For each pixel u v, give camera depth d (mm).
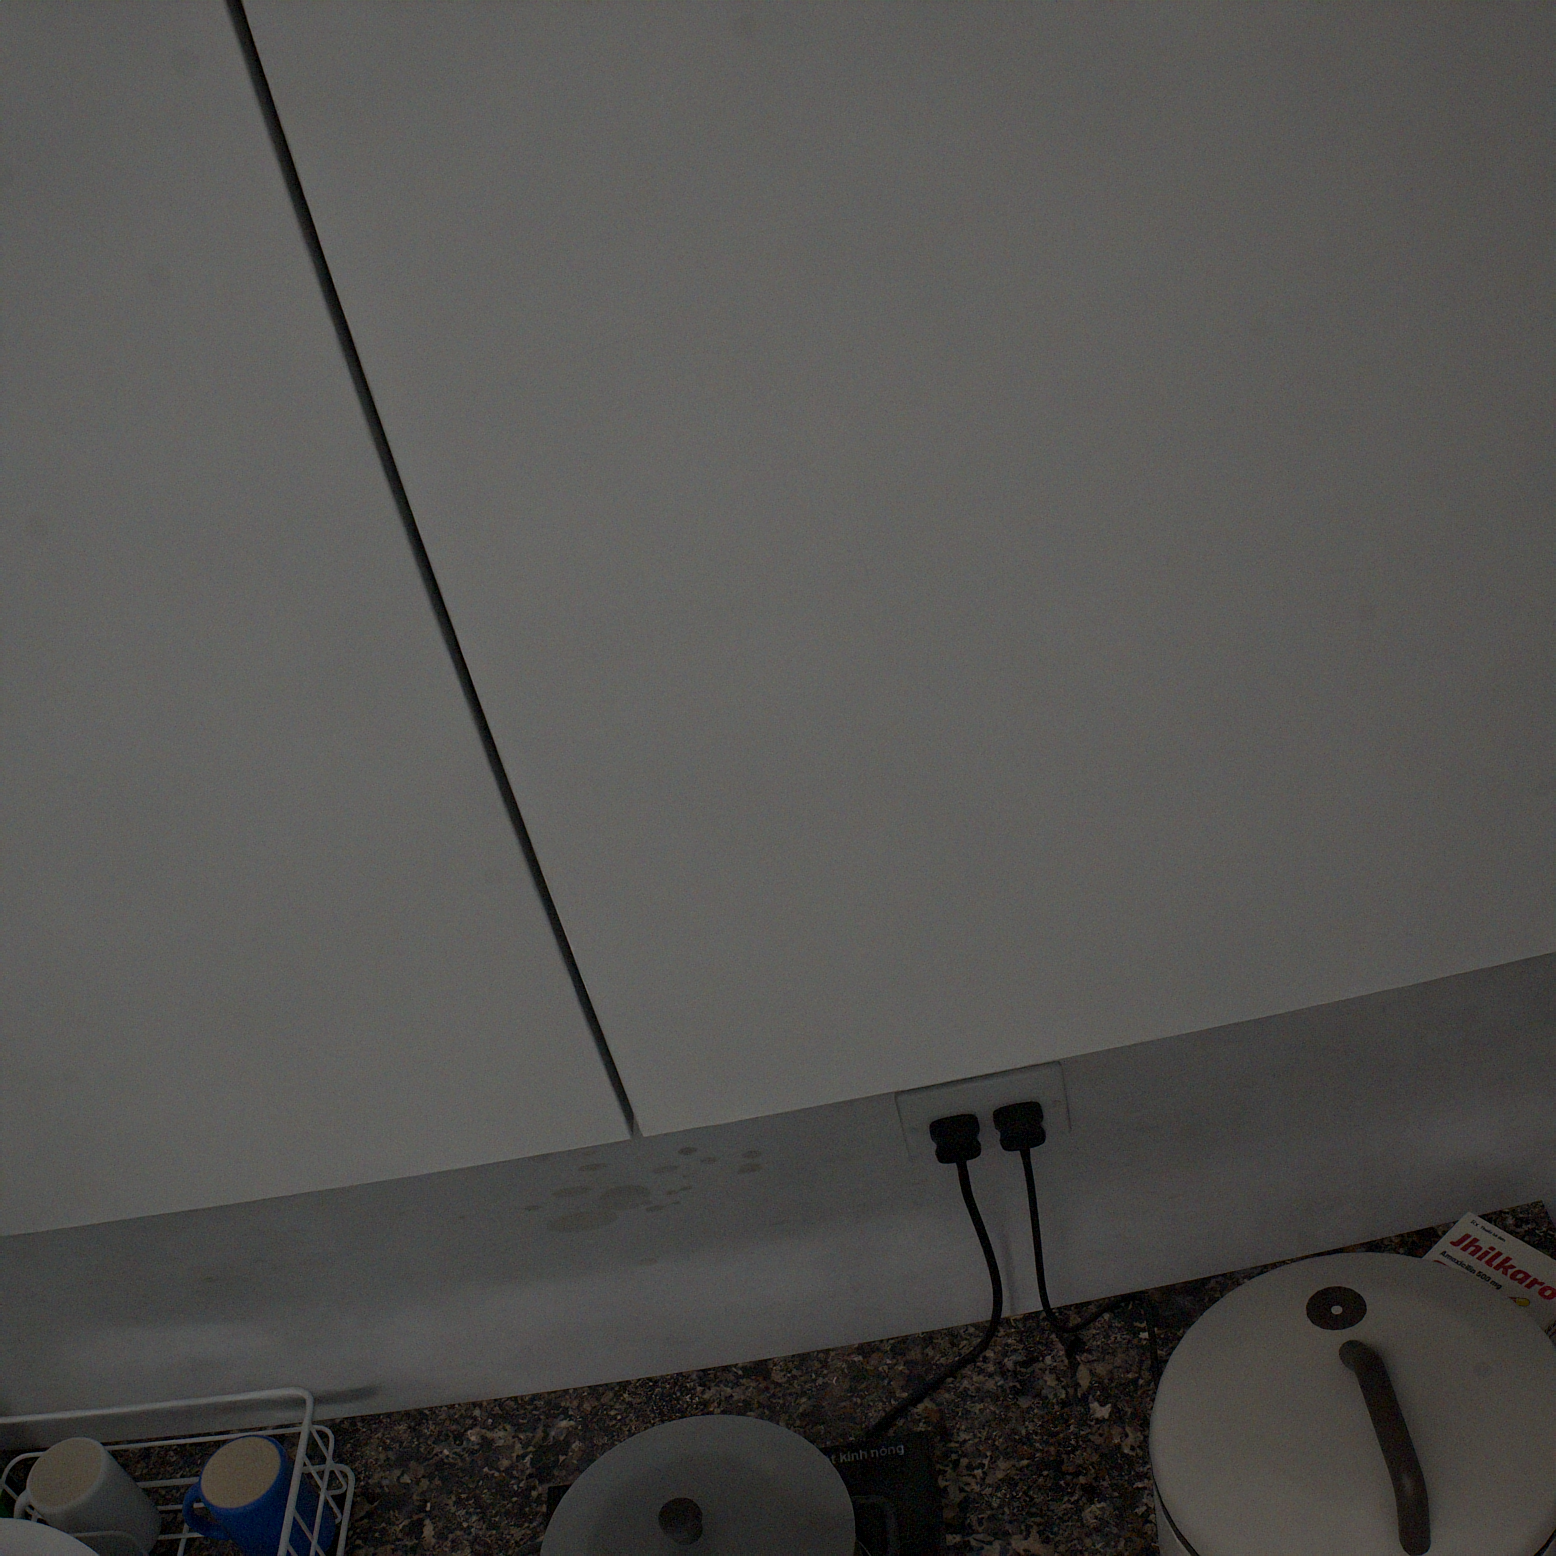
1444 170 527
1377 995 1134
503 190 522
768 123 514
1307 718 649
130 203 515
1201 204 533
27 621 599
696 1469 1014
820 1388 1281
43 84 490
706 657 622
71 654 608
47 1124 743
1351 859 689
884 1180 1210
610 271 539
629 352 555
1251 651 631
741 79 506
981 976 714
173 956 690
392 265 534
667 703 632
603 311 547
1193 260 544
